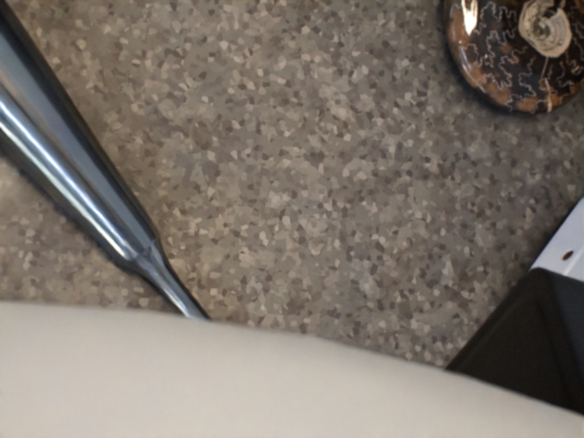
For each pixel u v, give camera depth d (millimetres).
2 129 191
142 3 214
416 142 227
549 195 234
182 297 204
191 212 214
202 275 213
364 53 226
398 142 226
